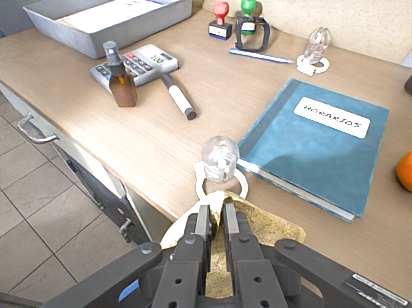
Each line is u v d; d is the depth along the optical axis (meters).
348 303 0.069
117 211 0.854
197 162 0.306
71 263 0.920
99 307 0.074
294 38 0.554
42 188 1.147
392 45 0.467
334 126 0.325
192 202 0.267
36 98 0.396
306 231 0.245
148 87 0.419
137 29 0.517
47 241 0.976
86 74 0.446
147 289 0.094
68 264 0.917
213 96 0.402
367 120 0.334
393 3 0.429
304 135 0.313
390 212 0.259
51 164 1.245
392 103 0.390
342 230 0.246
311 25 0.536
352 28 0.491
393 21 0.444
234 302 0.070
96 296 0.074
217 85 0.424
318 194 0.253
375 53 0.492
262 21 0.454
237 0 0.608
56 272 0.898
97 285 0.078
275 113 0.344
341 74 0.449
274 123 0.329
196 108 0.380
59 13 0.588
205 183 0.284
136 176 0.291
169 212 0.260
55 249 0.955
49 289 0.860
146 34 0.544
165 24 0.575
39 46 0.521
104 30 0.454
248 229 0.118
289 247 0.092
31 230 1.007
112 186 0.427
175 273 0.075
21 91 0.409
